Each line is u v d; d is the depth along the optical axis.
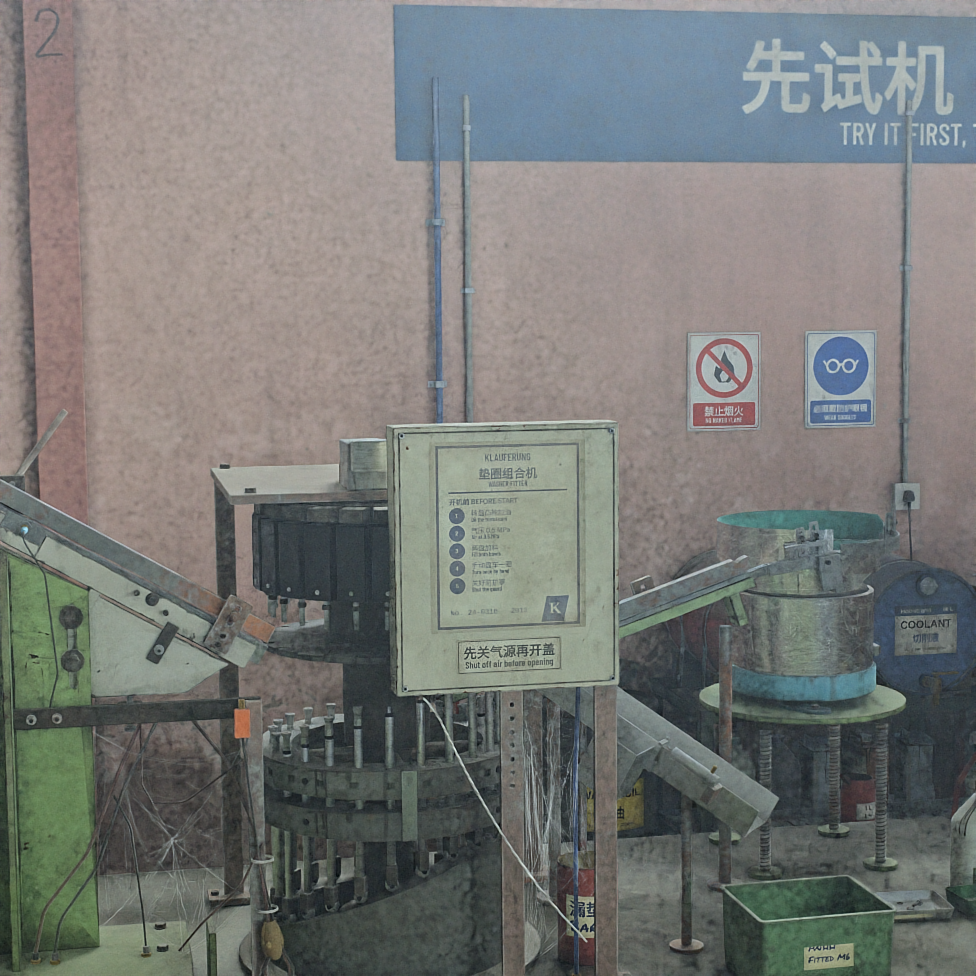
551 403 5.985
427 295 5.870
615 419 6.033
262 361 5.784
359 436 5.869
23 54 5.554
